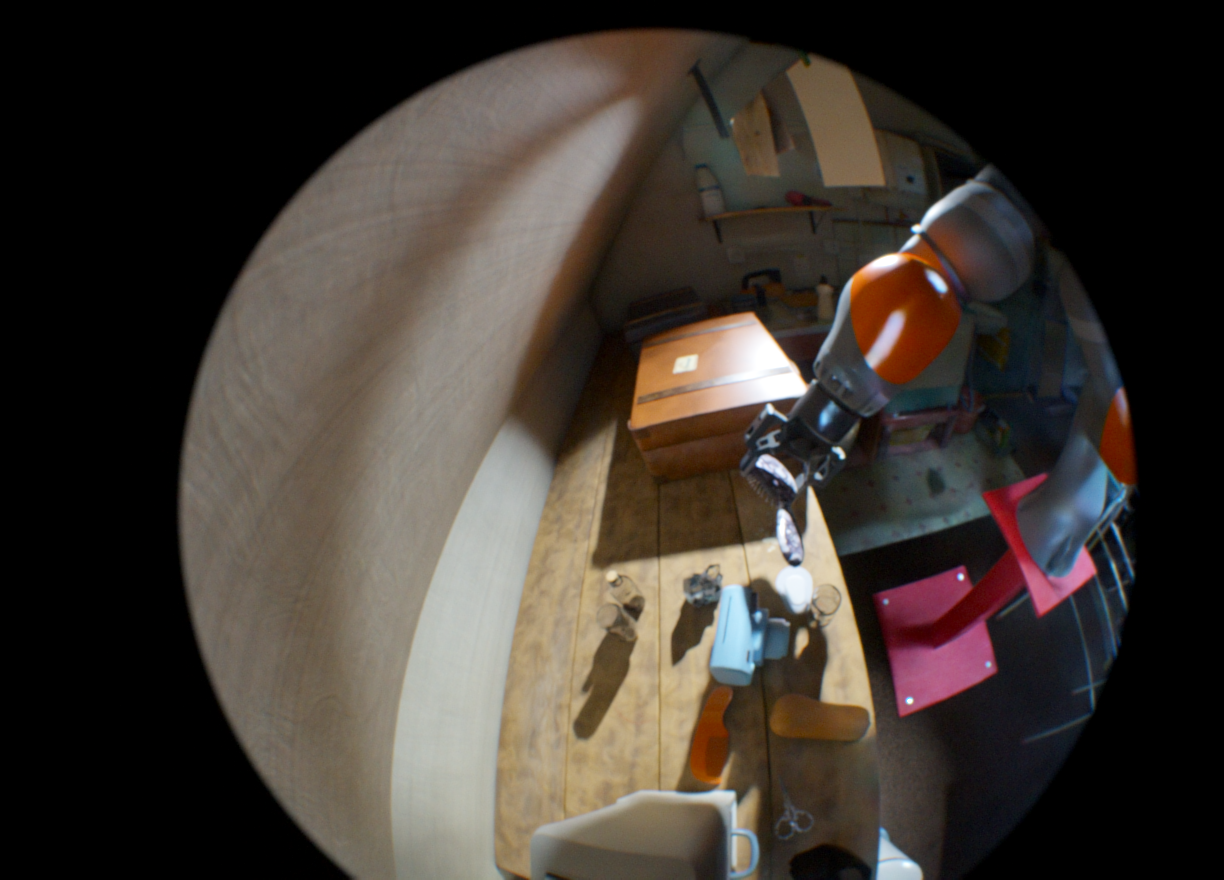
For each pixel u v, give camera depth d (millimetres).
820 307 931
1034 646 604
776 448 394
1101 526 339
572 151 219
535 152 158
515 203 205
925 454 1433
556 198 290
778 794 281
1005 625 753
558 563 635
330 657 136
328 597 140
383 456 199
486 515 565
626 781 344
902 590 1076
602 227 720
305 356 75
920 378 1114
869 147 114
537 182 211
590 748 388
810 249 1098
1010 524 418
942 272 198
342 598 161
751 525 558
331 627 142
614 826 168
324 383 99
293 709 74
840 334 279
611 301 1376
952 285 202
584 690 453
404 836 158
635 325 1003
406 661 314
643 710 411
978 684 691
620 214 885
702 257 1197
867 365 266
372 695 204
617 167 439
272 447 70
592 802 328
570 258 577
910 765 645
